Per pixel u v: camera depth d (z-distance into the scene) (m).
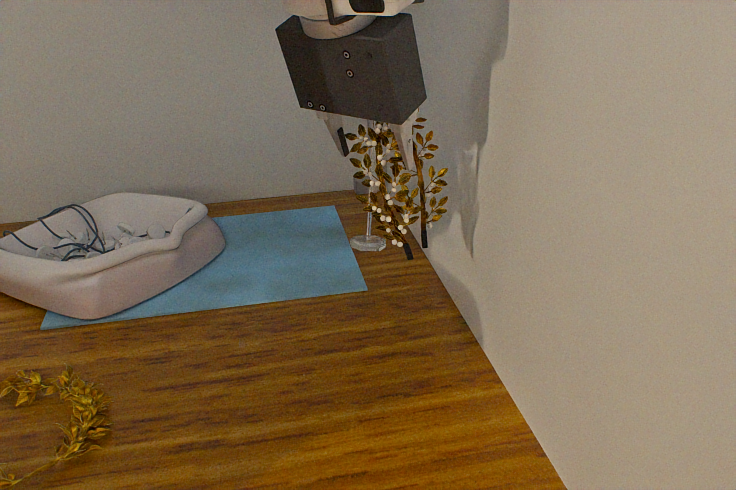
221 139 1.250
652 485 0.504
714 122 0.396
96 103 1.182
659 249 0.463
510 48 0.671
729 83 0.380
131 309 0.957
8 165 1.198
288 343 0.880
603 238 0.534
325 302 0.968
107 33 1.138
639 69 0.462
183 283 1.018
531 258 0.676
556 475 0.669
